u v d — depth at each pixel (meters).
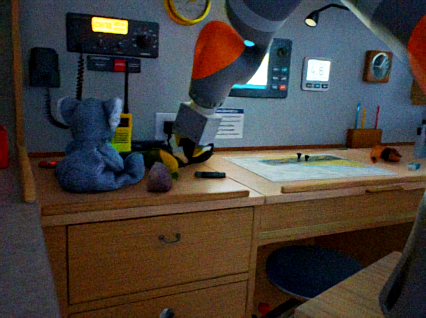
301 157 1.308
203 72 0.992
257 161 1.225
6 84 1.166
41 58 1.040
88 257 0.755
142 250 0.800
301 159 1.297
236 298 0.930
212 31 0.955
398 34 0.586
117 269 0.786
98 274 0.771
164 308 0.851
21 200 0.449
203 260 0.869
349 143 1.596
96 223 0.748
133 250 0.792
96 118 0.823
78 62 1.060
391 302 0.658
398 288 0.650
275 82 1.388
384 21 0.607
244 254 0.914
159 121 1.245
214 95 1.017
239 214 0.885
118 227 0.768
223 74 0.986
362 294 0.704
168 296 0.849
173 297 0.855
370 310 0.655
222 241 0.880
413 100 1.726
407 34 0.570
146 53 1.177
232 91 1.324
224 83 1.005
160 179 0.834
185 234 0.836
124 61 1.152
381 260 0.845
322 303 0.668
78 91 1.070
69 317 0.763
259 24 0.838
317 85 1.470
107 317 0.798
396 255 0.875
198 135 1.061
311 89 1.467
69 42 1.081
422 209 0.623
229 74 0.989
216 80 0.995
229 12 0.855
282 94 1.411
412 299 0.599
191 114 1.066
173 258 0.835
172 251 0.831
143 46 1.165
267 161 1.234
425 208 0.615
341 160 1.320
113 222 0.762
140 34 1.155
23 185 0.438
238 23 0.852
